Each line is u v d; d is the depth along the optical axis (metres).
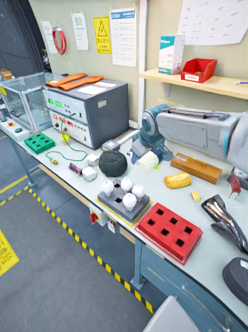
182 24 0.847
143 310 1.155
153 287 1.260
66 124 1.286
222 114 0.288
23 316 1.188
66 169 1.082
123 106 1.260
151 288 1.256
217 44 0.797
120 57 1.181
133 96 1.287
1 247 1.527
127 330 1.095
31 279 1.325
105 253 1.473
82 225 1.683
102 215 0.987
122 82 1.207
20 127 1.441
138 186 0.787
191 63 0.835
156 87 1.126
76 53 1.440
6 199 1.960
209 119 0.296
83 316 1.148
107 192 0.819
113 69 1.278
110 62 1.262
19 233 1.627
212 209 0.752
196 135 0.329
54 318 1.157
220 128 0.272
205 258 0.652
